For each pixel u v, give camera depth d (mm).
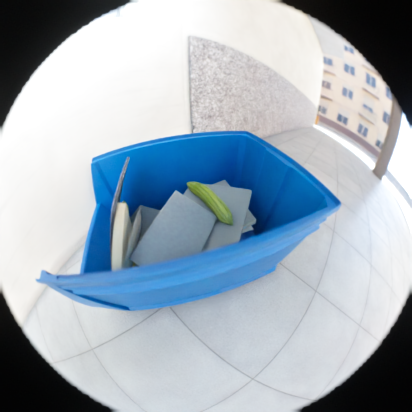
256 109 843
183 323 250
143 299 199
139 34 143
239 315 262
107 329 204
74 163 266
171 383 127
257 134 1052
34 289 154
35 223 185
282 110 1133
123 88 269
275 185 282
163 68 321
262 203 347
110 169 306
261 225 372
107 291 126
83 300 138
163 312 265
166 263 109
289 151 957
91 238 260
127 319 238
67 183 268
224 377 145
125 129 366
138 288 135
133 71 251
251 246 109
